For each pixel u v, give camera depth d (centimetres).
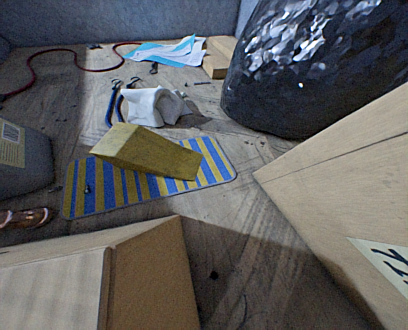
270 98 23.5
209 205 23.5
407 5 12.6
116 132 20.8
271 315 16.6
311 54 17.3
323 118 22.7
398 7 12.7
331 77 17.6
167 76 46.4
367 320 16.4
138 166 21.3
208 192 24.8
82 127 32.6
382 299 13.5
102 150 19.0
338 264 16.7
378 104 8.2
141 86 42.7
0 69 45.8
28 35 53.0
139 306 5.2
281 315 16.7
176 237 15.0
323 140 11.9
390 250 10.9
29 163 22.0
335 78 17.5
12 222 17.4
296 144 31.6
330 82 18.0
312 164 13.9
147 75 46.4
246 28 22.1
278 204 23.0
